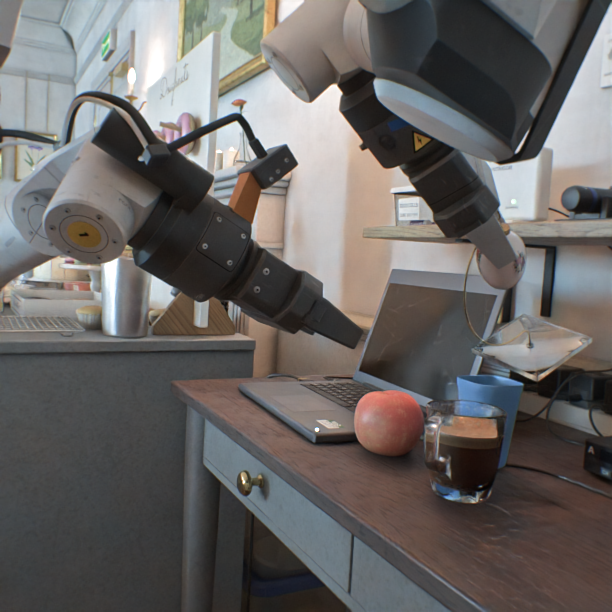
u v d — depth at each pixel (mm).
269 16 2235
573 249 1123
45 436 1166
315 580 1506
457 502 640
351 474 705
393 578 607
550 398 1019
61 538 1195
